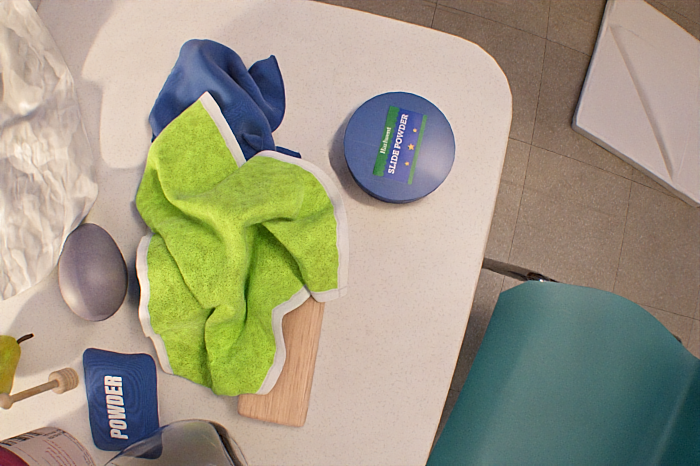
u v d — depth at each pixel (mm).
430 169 377
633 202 1151
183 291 326
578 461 677
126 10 412
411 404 391
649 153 1125
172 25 411
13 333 392
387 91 408
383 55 410
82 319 394
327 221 343
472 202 402
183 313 327
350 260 399
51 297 395
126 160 403
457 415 689
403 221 401
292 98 407
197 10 412
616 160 1158
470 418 680
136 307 395
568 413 680
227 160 377
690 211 1151
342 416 390
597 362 683
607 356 682
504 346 684
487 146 405
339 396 392
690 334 1129
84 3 413
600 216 1148
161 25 411
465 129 406
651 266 1141
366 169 377
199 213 329
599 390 683
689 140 1116
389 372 393
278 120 402
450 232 400
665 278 1139
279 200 333
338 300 396
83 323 394
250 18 412
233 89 366
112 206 400
